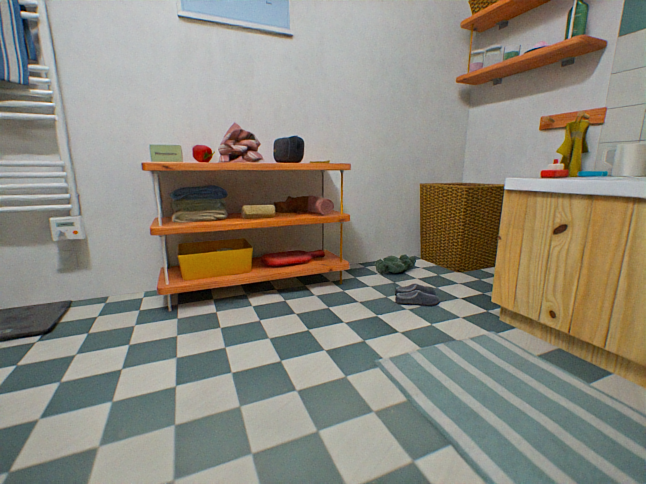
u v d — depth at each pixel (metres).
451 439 0.706
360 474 0.634
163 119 1.480
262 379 0.922
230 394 0.861
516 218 1.147
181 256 1.351
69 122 1.348
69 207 1.326
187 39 1.455
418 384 0.887
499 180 2.012
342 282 1.714
